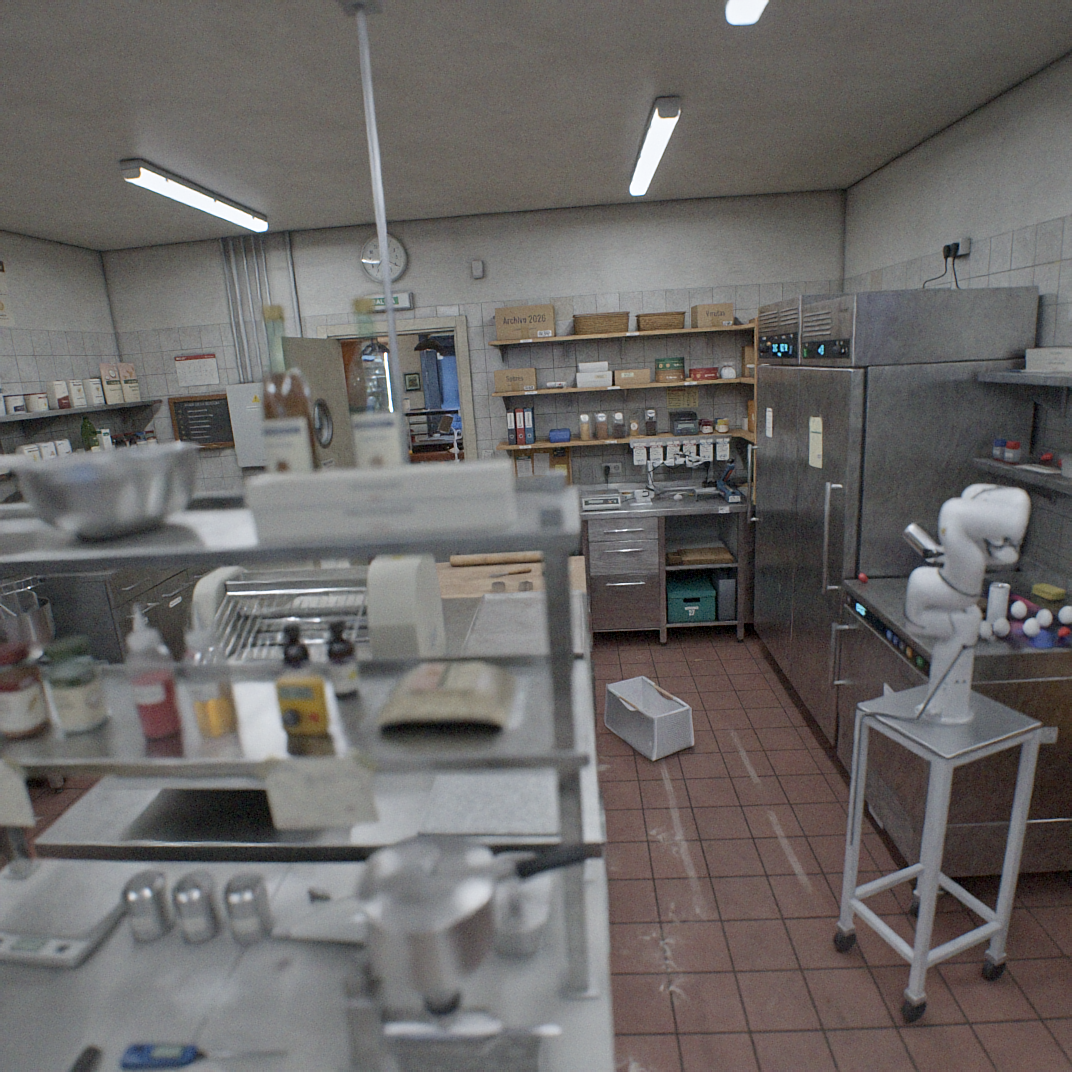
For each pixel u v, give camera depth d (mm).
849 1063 1713
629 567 4236
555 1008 973
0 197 3077
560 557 830
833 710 2866
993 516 1520
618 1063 1766
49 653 988
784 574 3495
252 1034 954
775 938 2124
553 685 873
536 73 2238
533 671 1136
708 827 2665
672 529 4760
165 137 2545
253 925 1109
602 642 4492
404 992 1014
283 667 1073
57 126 2326
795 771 2978
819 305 2804
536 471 4717
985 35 2072
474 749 915
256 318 4576
